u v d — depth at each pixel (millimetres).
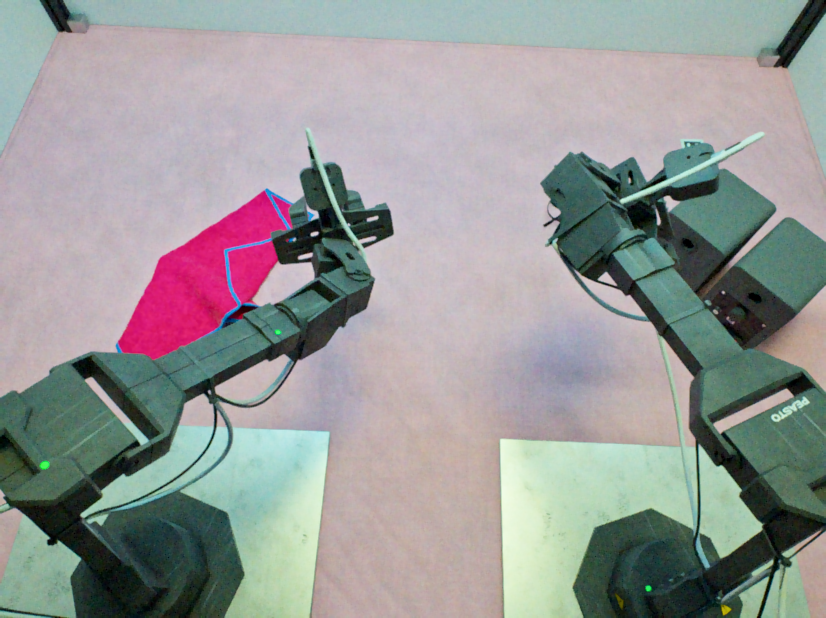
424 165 1113
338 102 1179
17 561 779
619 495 840
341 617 769
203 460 845
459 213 1066
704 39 1241
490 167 1116
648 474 855
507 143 1144
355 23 1236
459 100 1192
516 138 1150
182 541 720
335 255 671
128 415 476
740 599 776
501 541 813
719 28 1217
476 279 1005
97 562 566
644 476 854
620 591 733
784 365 478
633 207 632
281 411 891
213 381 510
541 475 850
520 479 846
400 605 777
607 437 888
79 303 962
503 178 1105
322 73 1215
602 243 559
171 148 1114
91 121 1138
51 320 947
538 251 1034
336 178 659
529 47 1268
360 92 1194
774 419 451
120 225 1032
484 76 1225
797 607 782
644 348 956
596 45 1263
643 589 711
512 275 1010
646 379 932
